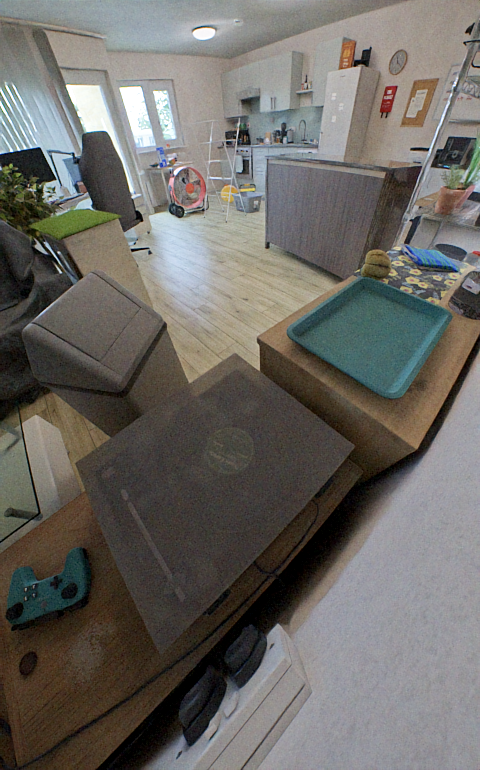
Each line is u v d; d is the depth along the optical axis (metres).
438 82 2.363
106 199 2.007
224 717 0.152
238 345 1.622
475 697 0.075
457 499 0.191
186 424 0.469
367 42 2.558
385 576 0.199
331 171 1.524
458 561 0.138
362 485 0.638
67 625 0.325
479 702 0.072
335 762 0.095
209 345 1.642
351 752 0.094
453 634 0.103
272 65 3.284
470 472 0.203
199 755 0.133
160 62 3.334
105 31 2.328
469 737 0.066
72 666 0.293
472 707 0.073
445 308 0.576
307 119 3.688
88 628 0.323
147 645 0.310
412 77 2.492
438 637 0.108
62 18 1.928
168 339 0.869
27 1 1.596
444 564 0.147
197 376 1.468
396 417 0.386
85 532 0.417
